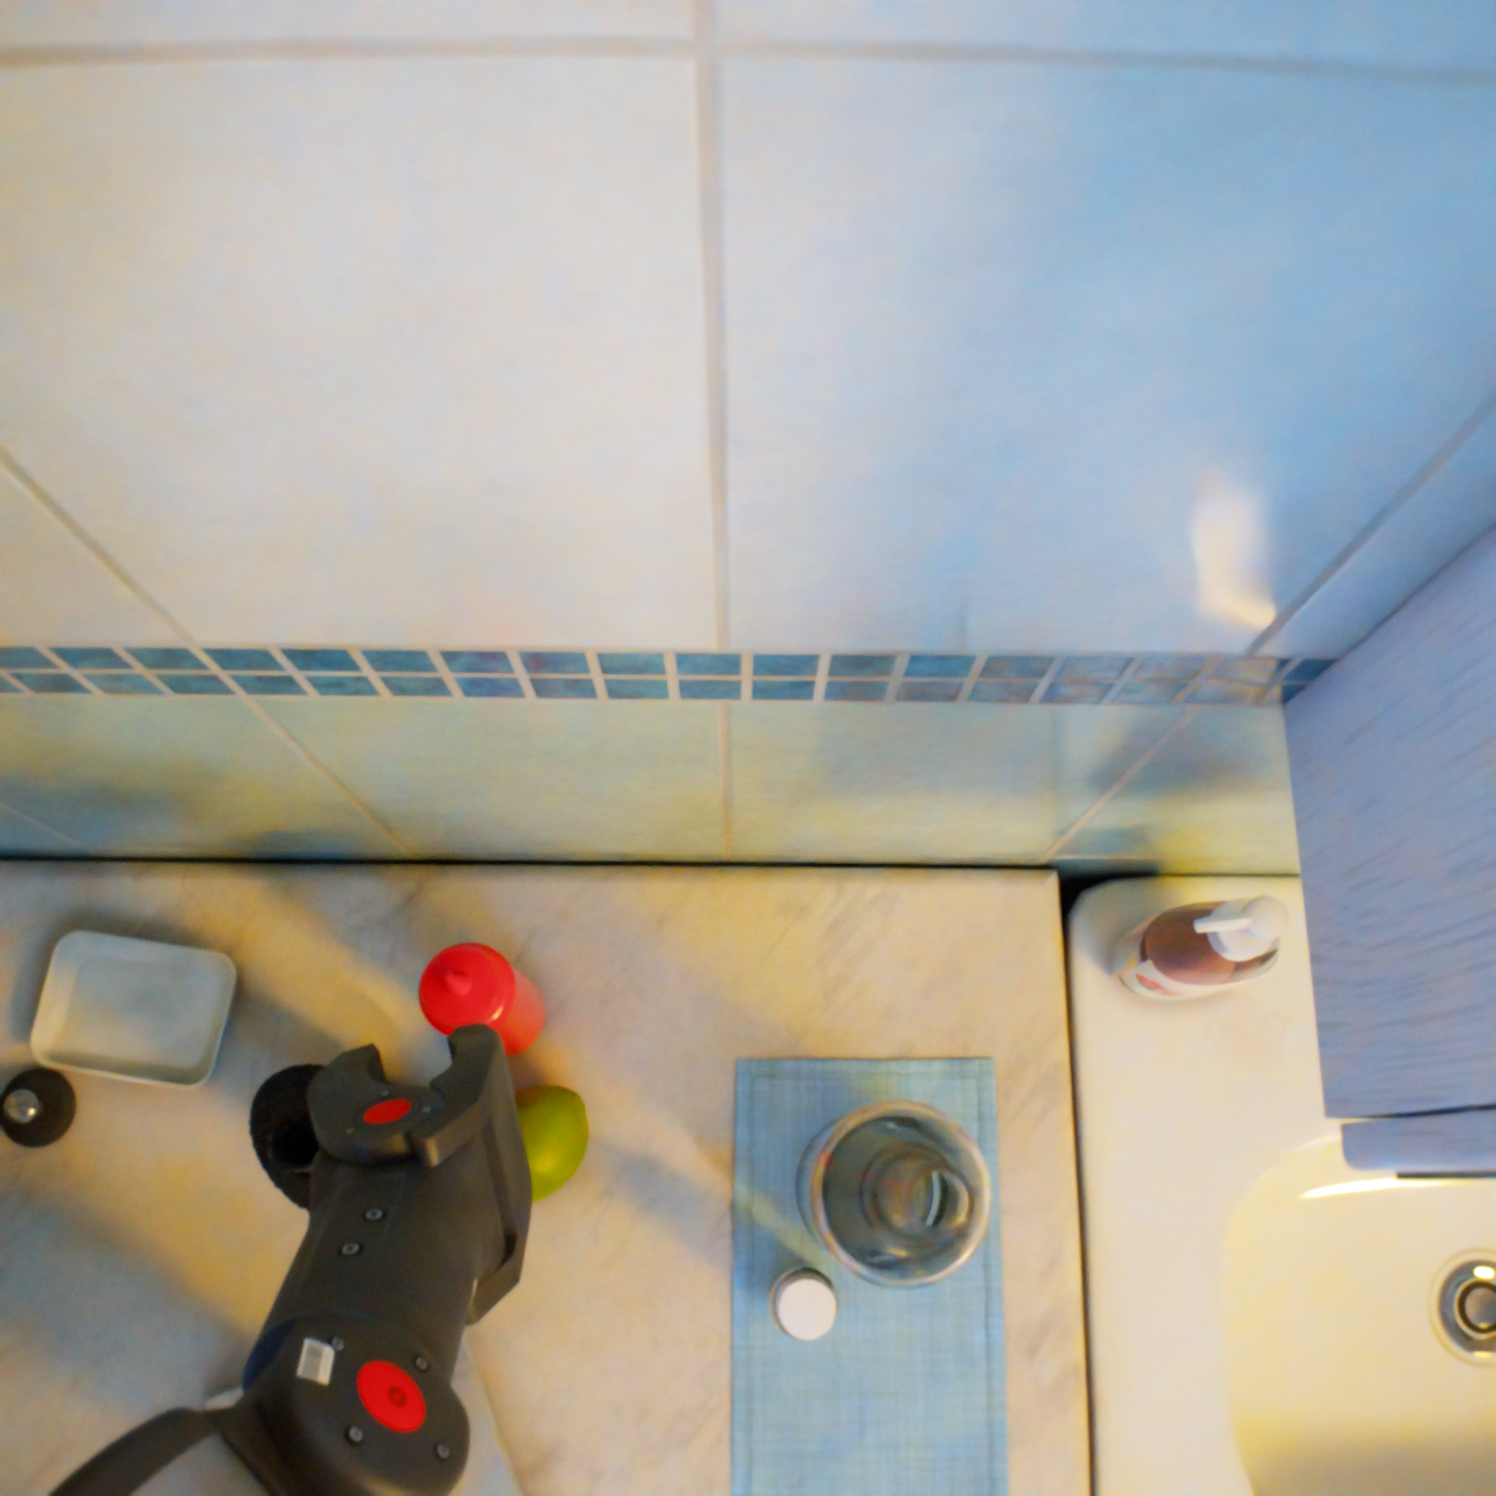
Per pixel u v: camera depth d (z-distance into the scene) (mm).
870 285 312
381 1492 380
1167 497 409
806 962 874
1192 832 814
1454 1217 987
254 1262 820
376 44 244
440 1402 420
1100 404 359
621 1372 805
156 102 256
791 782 715
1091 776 700
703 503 414
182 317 324
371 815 788
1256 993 901
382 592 481
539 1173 781
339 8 236
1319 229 290
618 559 453
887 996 868
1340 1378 955
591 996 866
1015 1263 824
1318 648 526
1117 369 344
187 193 282
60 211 286
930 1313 814
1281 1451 935
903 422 369
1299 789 572
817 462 390
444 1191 518
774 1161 838
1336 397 355
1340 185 277
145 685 576
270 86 253
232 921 878
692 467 393
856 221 291
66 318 324
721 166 275
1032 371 345
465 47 245
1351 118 258
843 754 665
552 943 876
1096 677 559
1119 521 424
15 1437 789
